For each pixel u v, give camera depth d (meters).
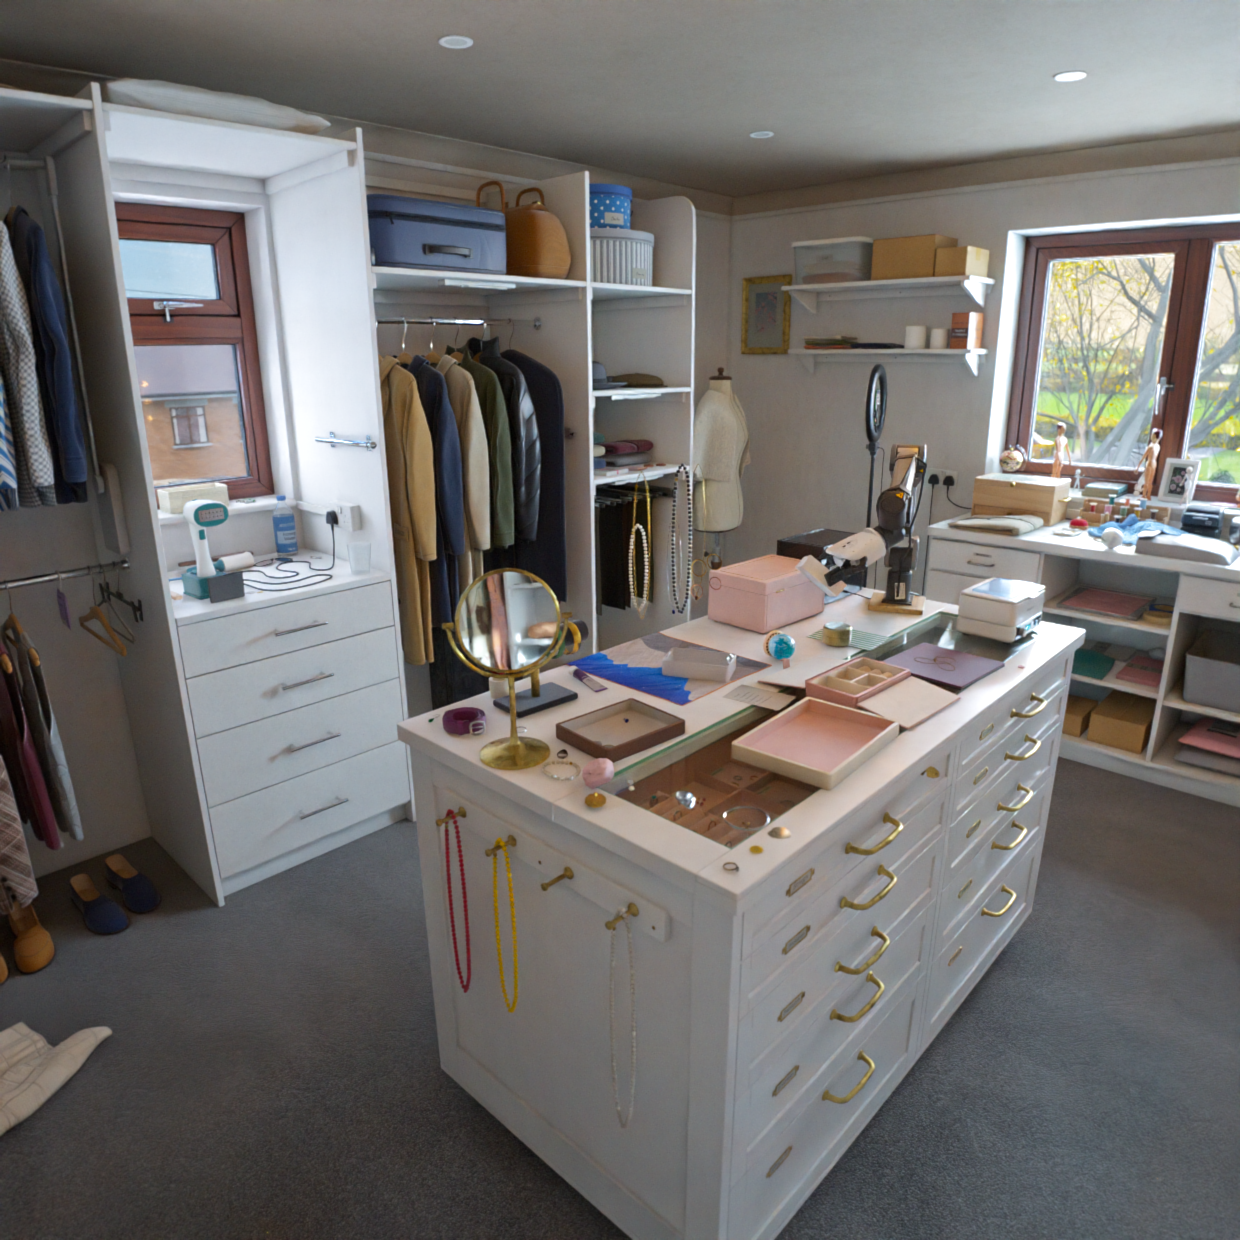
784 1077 1.376
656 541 4.023
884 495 1.904
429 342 3.380
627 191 3.352
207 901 2.588
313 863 2.792
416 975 2.277
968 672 1.834
